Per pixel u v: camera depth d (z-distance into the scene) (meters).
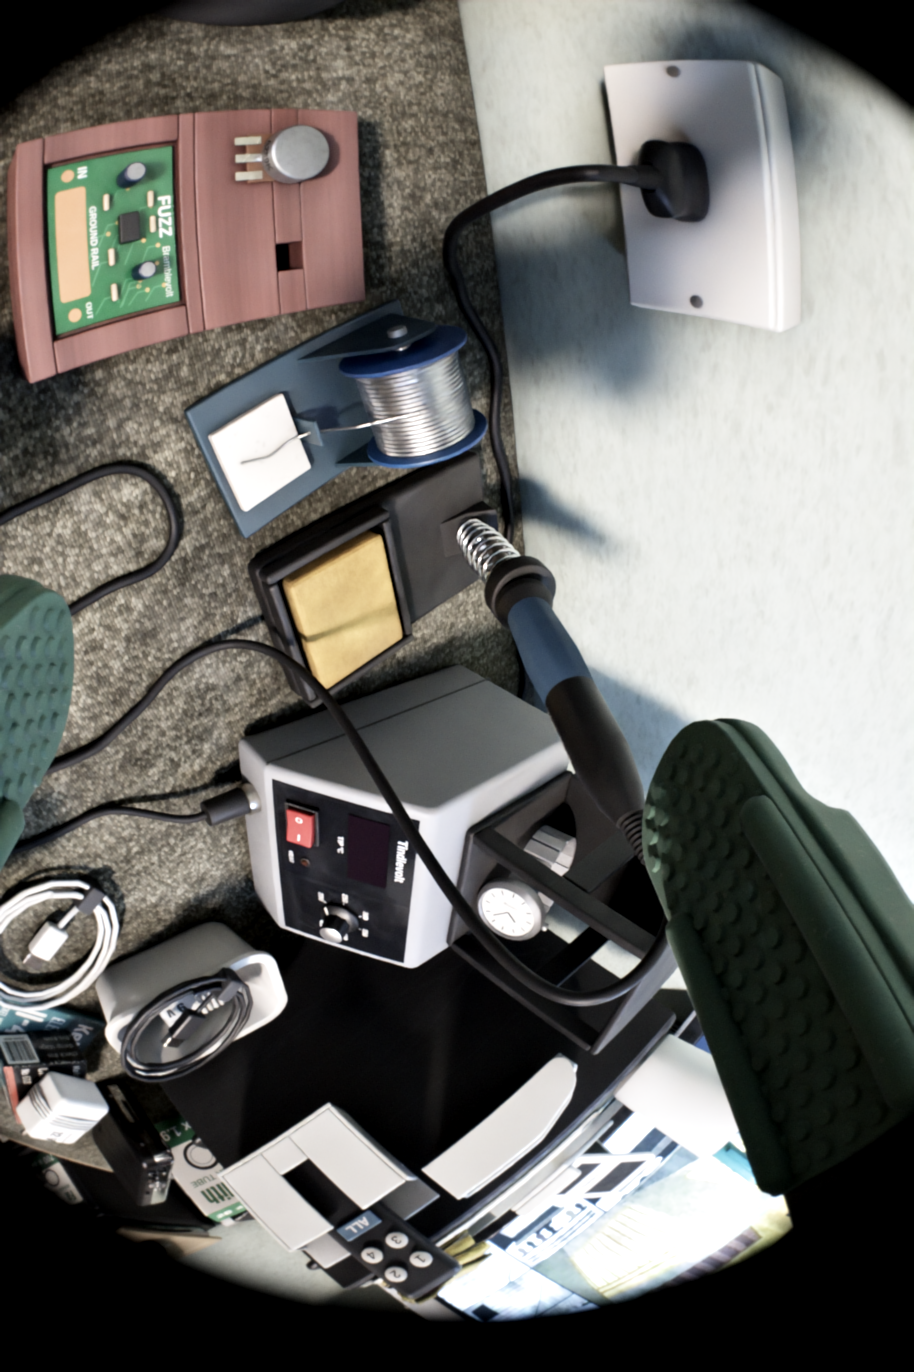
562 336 0.314
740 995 0.064
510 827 0.321
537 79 0.219
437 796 0.286
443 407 0.247
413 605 0.347
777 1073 0.050
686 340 0.263
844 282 0.189
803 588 0.285
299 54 0.176
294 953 0.401
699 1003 0.067
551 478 0.378
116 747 0.262
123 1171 0.278
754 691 0.342
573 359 0.318
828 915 0.053
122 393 0.208
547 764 0.333
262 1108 0.302
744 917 0.069
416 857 0.288
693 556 0.330
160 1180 0.273
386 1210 0.228
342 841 0.294
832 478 0.244
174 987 0.270
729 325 0.242
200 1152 0.357
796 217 0.182
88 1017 0.286
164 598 0.257
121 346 0.172
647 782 0.461
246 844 0.344
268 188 0.179
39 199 0.124
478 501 0.351
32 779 0.073
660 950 0.155
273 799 0.294
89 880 0.265
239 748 0.305
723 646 0.345
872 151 0.140
